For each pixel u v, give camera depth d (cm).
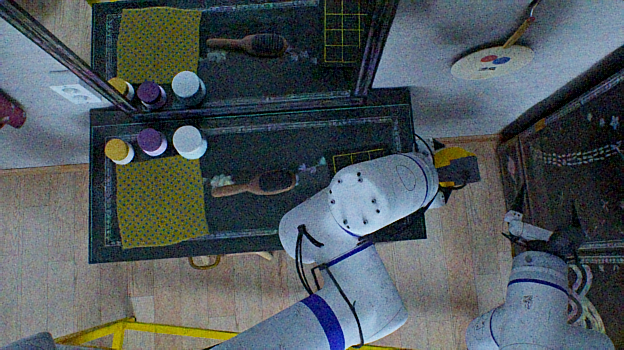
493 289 190.7
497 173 199.2
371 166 63.8
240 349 62.2
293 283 190.4
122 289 189.3
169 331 173.6
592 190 127.7
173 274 190.6
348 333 67.7
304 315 66.7
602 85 119.8
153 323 176.6
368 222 62.7
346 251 73.3
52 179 196.9
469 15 94.1
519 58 111.8
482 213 196.1
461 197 197.2
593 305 130.8
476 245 193.8
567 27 102.4
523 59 112.6
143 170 125.8
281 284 190.3
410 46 106.5
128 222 123.3
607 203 121.5
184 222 123.5
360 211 63.2
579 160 133.0
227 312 188.2
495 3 90.1
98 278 190.0
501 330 78.0
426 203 77.6
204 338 186.3
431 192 73.8
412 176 68.2
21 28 75.9
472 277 191.5
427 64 117.5
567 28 102.9
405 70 120.4
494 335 81.8
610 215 120.6
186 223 123.5
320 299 69.2
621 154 114.4
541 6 92.4
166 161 126.3
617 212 117.6
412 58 113.2
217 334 173.6
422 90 136.3
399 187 64.3
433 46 107.4
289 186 123.4
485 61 112.2
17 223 193.5
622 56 121.1
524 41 108.1
